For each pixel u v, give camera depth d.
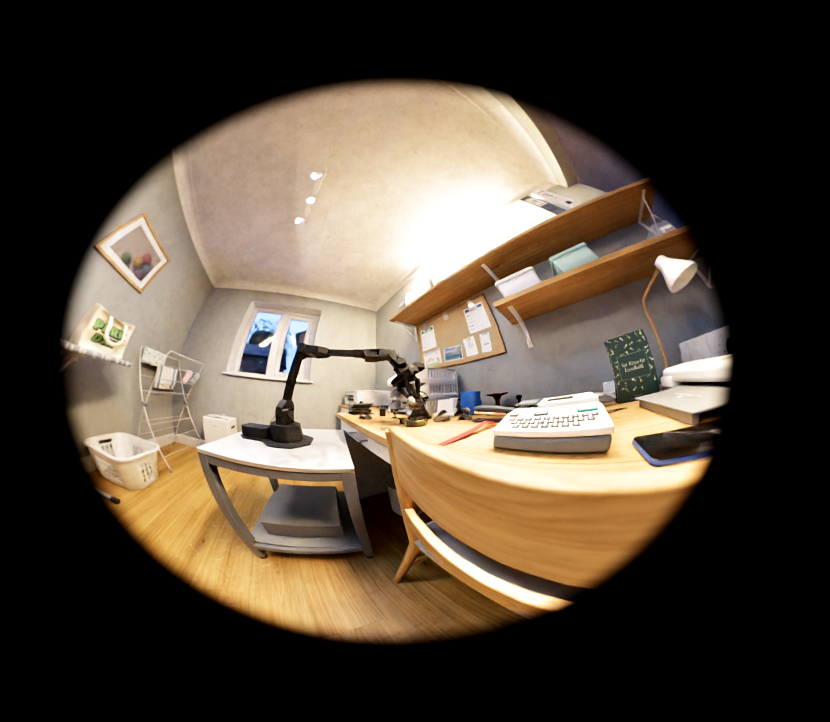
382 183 0.364
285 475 0.206
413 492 0.105
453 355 0.934
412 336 1.356
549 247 0.285
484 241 0.687
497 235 0.581
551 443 0.095
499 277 0.616
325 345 1.649
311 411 1.359
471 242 0.789
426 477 0.087
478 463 0.061
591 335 0.264
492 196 0.346
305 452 0.332
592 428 0.055
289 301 1.491
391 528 0.315
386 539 0.232
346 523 0.270
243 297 1.120
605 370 0.206
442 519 0.057
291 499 0.300
